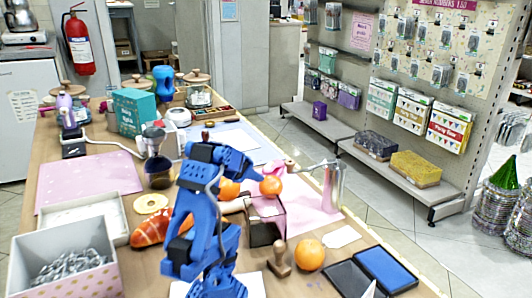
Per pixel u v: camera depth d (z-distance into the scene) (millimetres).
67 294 559
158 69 1359
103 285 584
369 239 791
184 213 498
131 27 5338
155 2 5343
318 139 3352
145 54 5286
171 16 5524
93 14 2837
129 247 751
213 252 532
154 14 5406
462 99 2186
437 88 2196
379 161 2636
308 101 3751
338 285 671
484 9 1971
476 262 1998
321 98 3525
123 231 791
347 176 2772
